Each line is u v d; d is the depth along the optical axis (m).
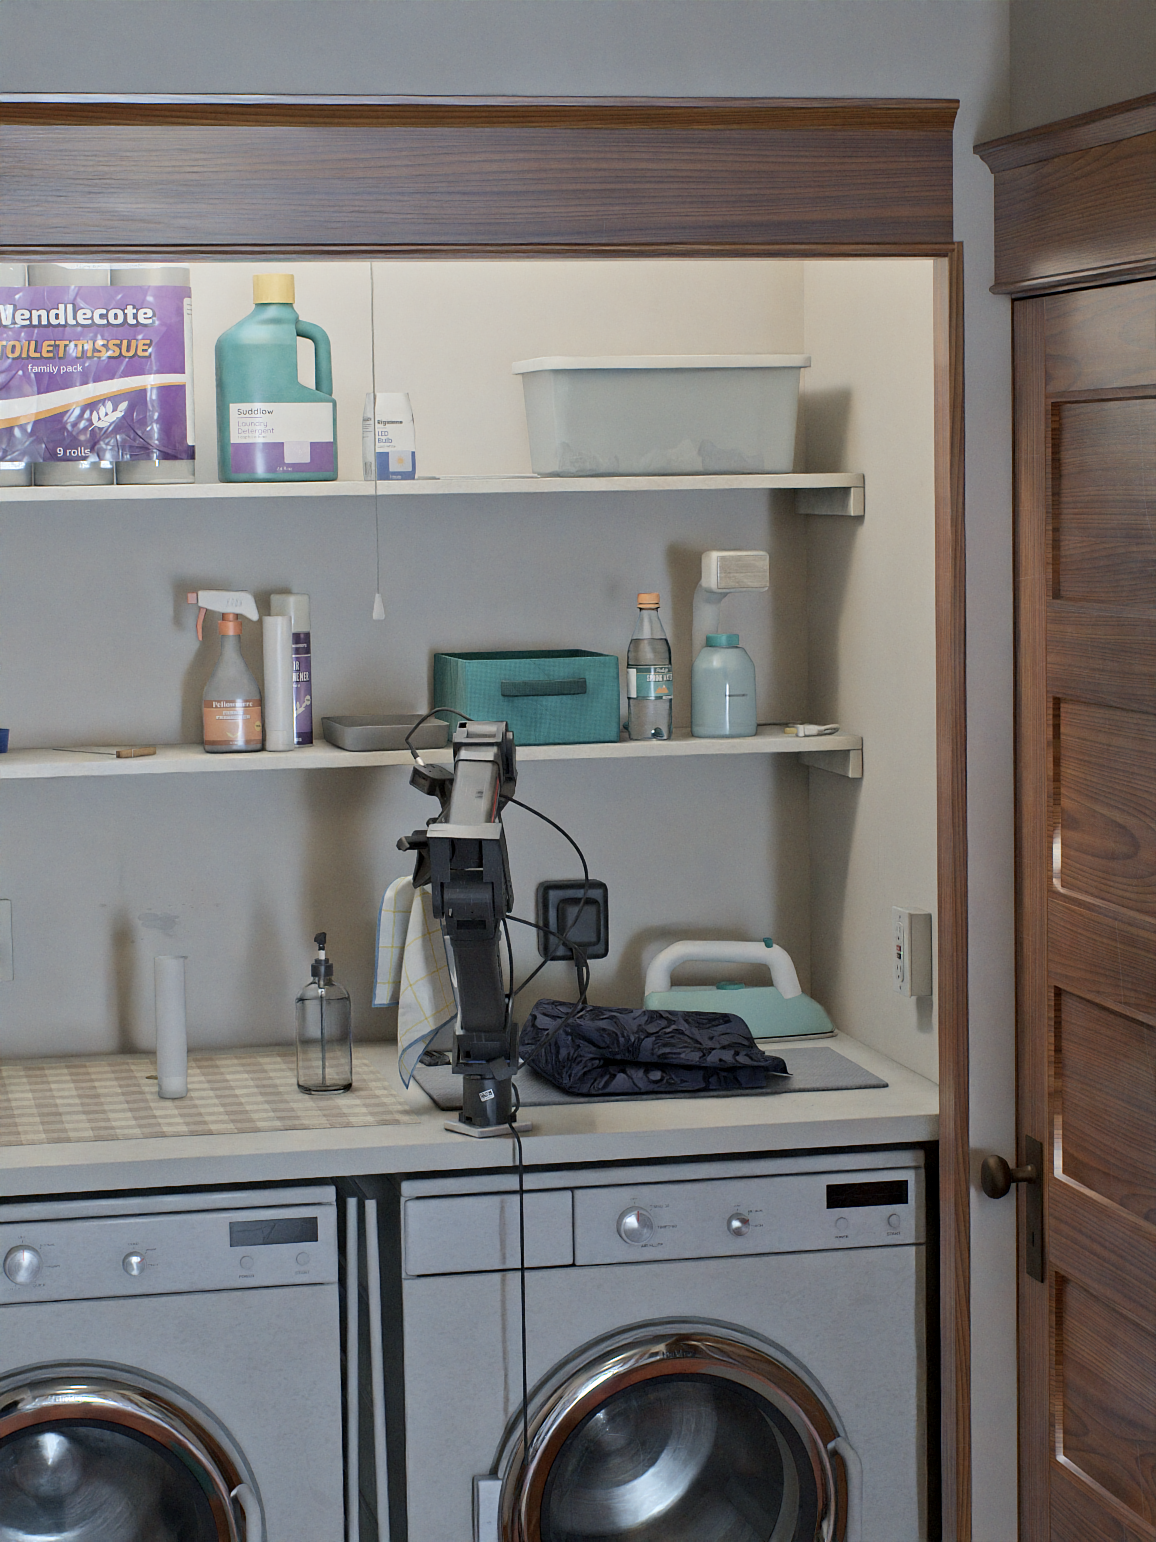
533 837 5.033
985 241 4.158
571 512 5.005
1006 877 4.232
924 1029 4.608
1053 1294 4.162
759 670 5.085
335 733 4.770
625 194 4.037
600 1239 4.332
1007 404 4.181
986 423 4.177
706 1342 4.332
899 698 4.665
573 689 4.742
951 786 4.208
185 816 4.921
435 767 4.403
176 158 3.922
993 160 4.120
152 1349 4.225
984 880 4.226
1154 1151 3.847
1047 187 3.973
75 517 4.852
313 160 3.956
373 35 3.979
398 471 4.694
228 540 4.901
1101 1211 3.987
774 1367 4.353
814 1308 4.405
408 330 4.931
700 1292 4.370
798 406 5.064
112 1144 4.229
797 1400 4.360
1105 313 3.871
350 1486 4.326
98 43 3.913
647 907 5.079
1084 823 4.028
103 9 3.911
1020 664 4.189
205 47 3.939
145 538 4.876
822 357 4.969
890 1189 4.409
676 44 4.056
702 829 5.087
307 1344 4.267
